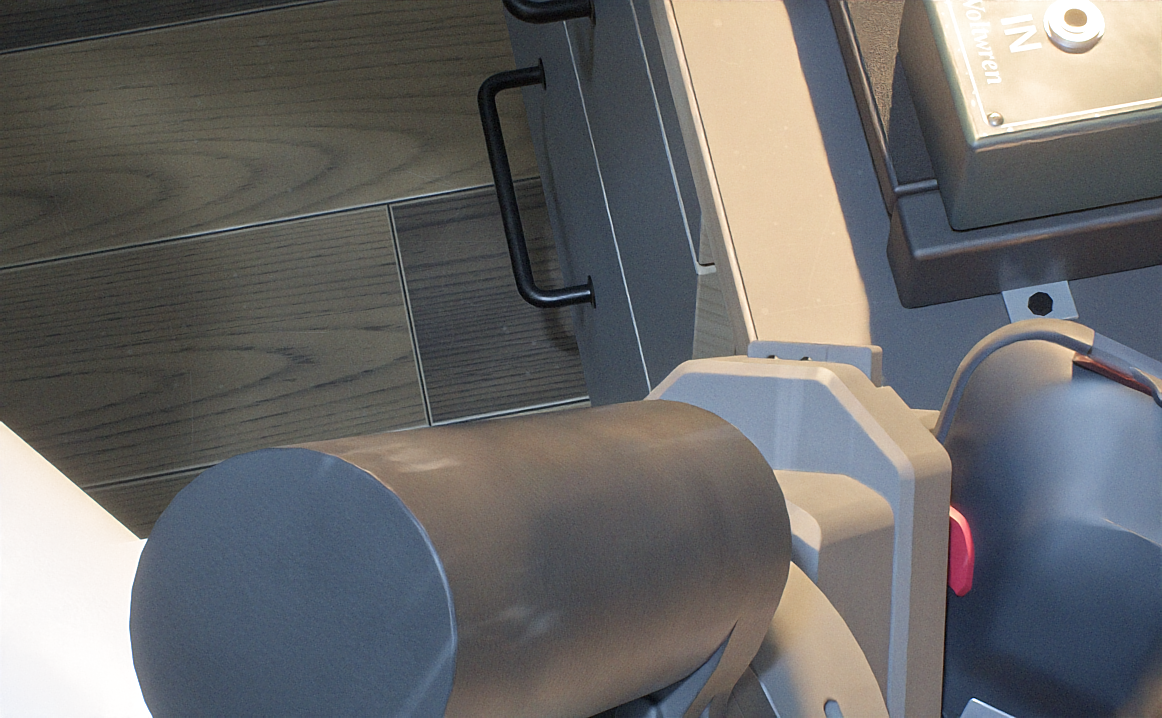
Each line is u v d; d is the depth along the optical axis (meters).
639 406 0.333
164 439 1.700
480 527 0.264
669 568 0.302
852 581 0.432
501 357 1.724
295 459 0.259
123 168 1.789
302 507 0.259
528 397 1.711
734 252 0.836
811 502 0.426
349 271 1.753
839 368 0.462
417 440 0.275
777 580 0.336
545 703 0.279
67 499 0.309
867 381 0.467
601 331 1.480
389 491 0.255
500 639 0.262
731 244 0.837
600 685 0.293
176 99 1.813
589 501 0.289
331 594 0.258
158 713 0.266
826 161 0.849
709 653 0.326
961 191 0.778
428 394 1.712
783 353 0.477
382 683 0.256
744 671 0.357
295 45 1.831
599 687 0.293
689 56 0.867
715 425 0.337
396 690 0.256
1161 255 0.824
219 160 1.791
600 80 1.277
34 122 1.805
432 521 0.256
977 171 0.768
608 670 0.292
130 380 1.718
